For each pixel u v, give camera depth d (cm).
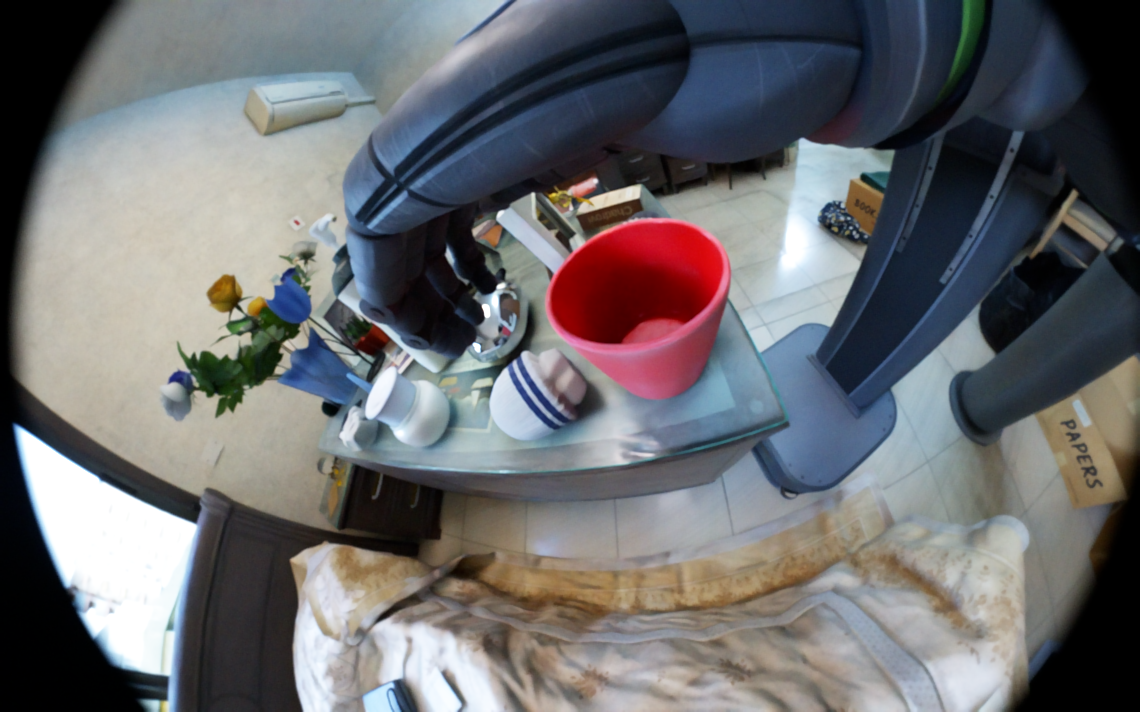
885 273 22.5
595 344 10.4
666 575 52.4
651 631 31.5
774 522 48.1
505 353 25.9
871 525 29.5
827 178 123.4
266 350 26.2
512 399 16.7
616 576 57.7
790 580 34.2
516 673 19.5
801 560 36.3
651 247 16.3
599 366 12.7
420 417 21.3
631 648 26.1
